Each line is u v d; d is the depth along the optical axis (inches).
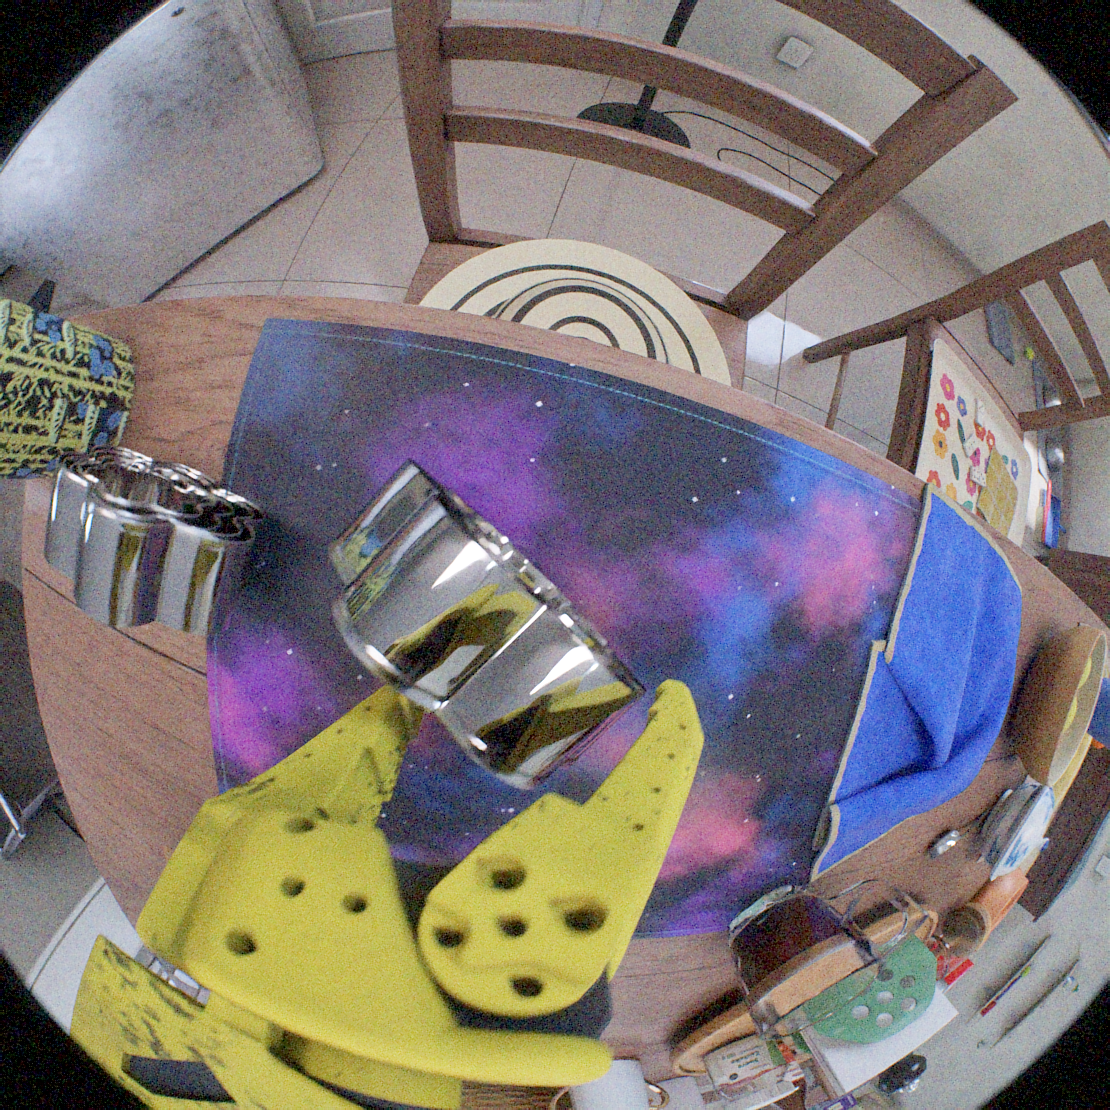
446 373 5.84
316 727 6.18
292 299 5.45
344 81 26.15
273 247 29.66
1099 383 10.75
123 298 23.44
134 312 4.85
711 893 7.48
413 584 3.06
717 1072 6.44
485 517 6.13
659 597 6.53
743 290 16.28
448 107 8.59
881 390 38.05
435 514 3.17
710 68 5.71
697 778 7.00
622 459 6.25
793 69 20.44
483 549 3.28
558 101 30.47
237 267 29.33
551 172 31.95
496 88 29.36
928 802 7.37
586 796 6.80
